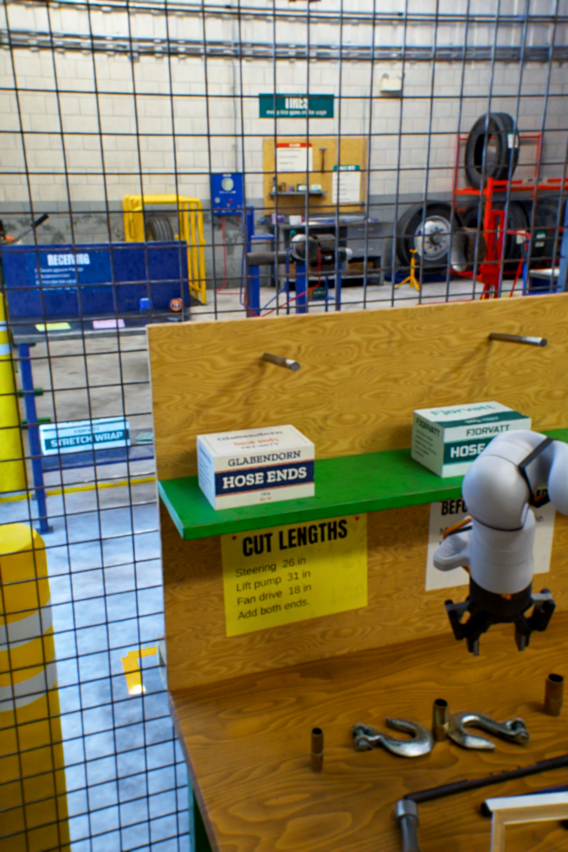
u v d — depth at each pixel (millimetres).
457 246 8966
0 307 4162
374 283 11962
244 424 1267
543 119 1316
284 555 1361
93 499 4344
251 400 1259
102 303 4225
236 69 10845
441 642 1497
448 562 1015
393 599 1462
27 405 3757
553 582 1570
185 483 1232
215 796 1151
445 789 1144
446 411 1300
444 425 1231
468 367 1369
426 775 1185
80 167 10582
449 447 1230
